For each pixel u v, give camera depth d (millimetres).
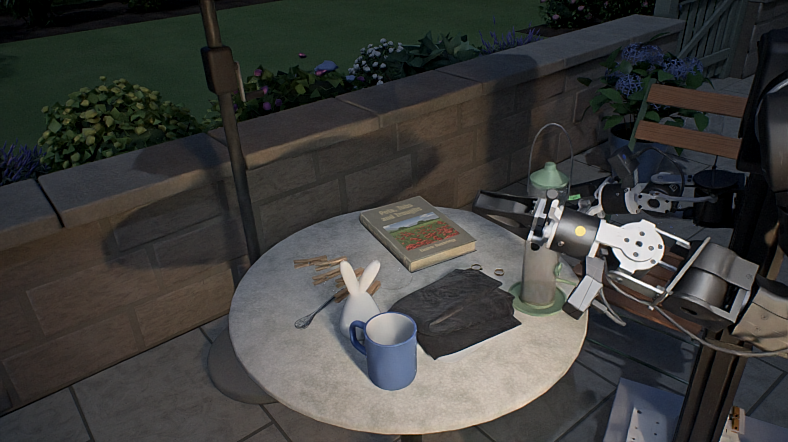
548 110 3105
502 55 3077
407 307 1043
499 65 2909
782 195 604
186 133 2456
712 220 941
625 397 1206
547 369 946
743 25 4402
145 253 1969
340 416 881
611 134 2992
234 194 2098
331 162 2321
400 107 2418
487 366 958
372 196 2529
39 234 1710
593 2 5984
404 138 2520
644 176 2992
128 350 2064
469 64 2952
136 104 2398
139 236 1930
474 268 1206
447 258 1236
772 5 4380
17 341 1812
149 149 2131
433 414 876
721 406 941
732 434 1008
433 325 1014
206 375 1982
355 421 872
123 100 2439
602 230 671
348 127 2274
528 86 2922
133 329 2047
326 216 2407
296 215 2307
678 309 668
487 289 1086
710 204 929
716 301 635
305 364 982
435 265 1222
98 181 1903
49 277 1802
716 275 637
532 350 986
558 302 1086
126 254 1929
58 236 1772
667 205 960
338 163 2345
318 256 1273
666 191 957
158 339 2121
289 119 2349
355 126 2294
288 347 1020
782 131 569
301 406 904
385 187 2559
